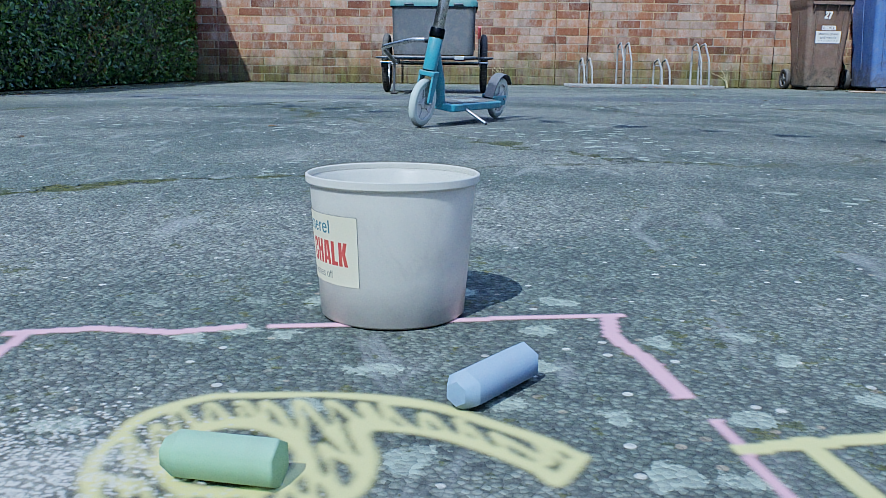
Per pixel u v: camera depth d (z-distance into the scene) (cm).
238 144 202.2
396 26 569.9
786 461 41.8
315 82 902.8
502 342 59.4
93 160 166.1
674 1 886.3
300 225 101.6
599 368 54.5
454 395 46.9
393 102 439.5
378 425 45.2
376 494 38.2
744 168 165.8
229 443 38.2
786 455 42.5
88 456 41.4
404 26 569.2
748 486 39.2
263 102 423.0
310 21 898.5
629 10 889.1
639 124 291.6
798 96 633.0
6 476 39.3
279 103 414.1
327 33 900.6
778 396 50.1
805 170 163.8
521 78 905.5
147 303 67.9
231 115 314.5
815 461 41.8
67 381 51.1
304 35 901.6
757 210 116.4
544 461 41.3
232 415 46.5
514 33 896.4
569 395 50.0
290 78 910.9
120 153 179.4
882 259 87.0
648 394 50.2
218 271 78.7
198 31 899.2
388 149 194.3
